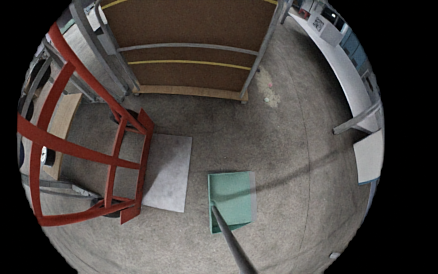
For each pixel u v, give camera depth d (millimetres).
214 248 489
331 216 492
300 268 377
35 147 97
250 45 401
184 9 293
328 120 728
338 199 528
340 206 506
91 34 318
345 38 790
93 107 732
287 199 563
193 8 289
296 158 636
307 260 395
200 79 633
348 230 390
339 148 654
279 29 1149
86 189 553
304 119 721
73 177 571
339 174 589
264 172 614
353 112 497
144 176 595
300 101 768
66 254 308
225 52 455
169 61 526
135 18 310
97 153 281
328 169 607
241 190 583
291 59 928
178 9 293
